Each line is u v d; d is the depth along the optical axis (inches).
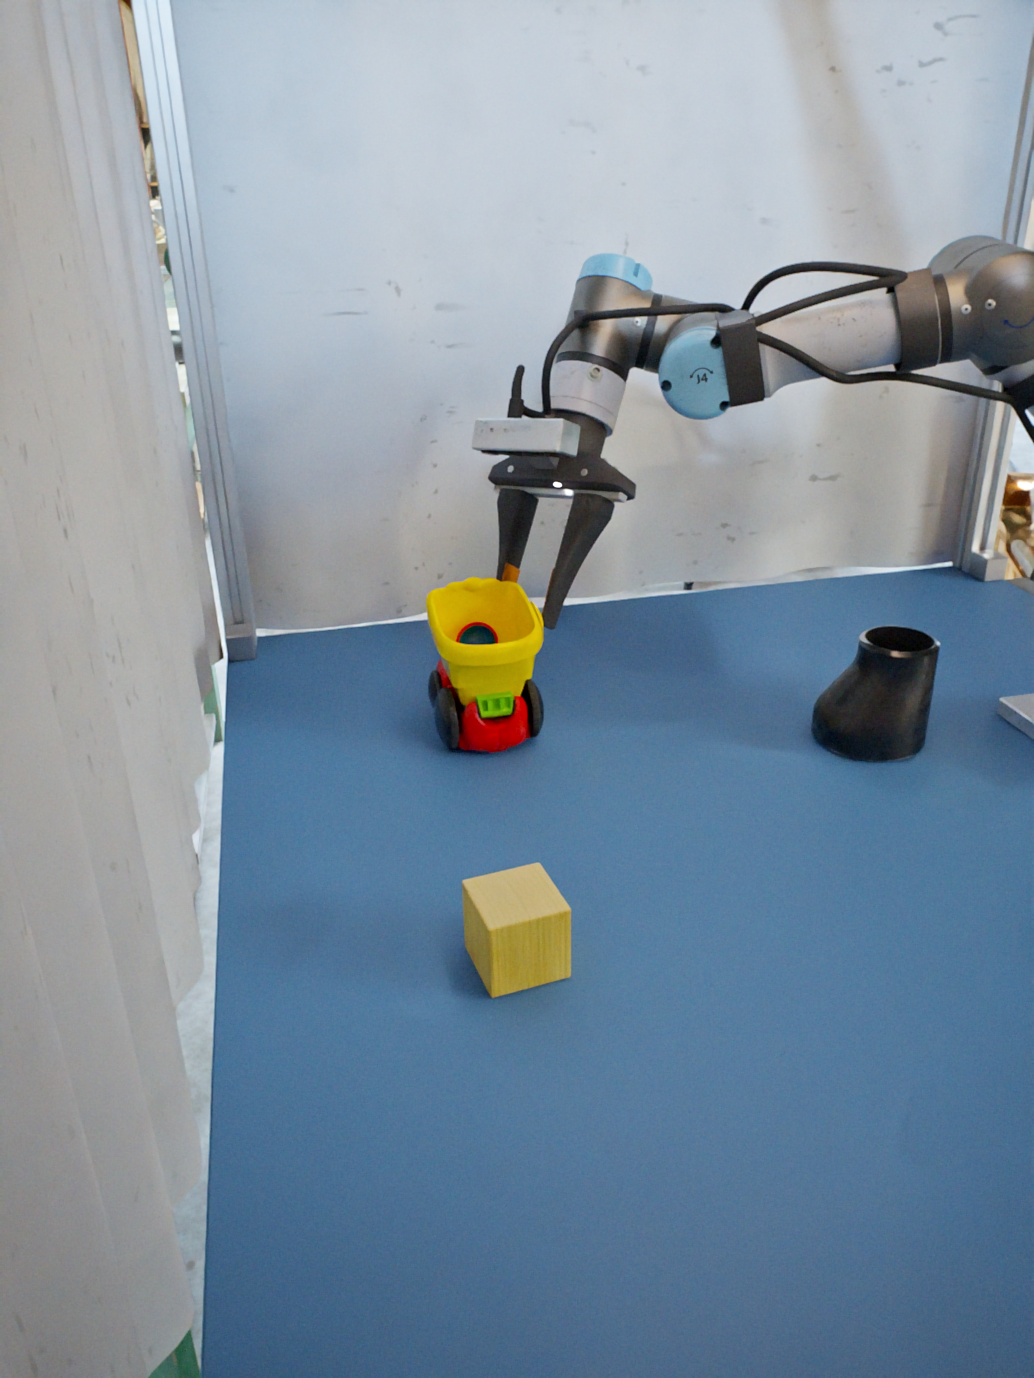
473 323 41.17
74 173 23.40
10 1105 11.53
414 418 41.90
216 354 37.63
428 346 41.06
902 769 33.15
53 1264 12.53
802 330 30.40
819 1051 22.85
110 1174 15.34
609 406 34.71
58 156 18.85
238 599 41.80
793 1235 18.98
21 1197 11.89
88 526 19.89
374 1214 19.53
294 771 33.80
